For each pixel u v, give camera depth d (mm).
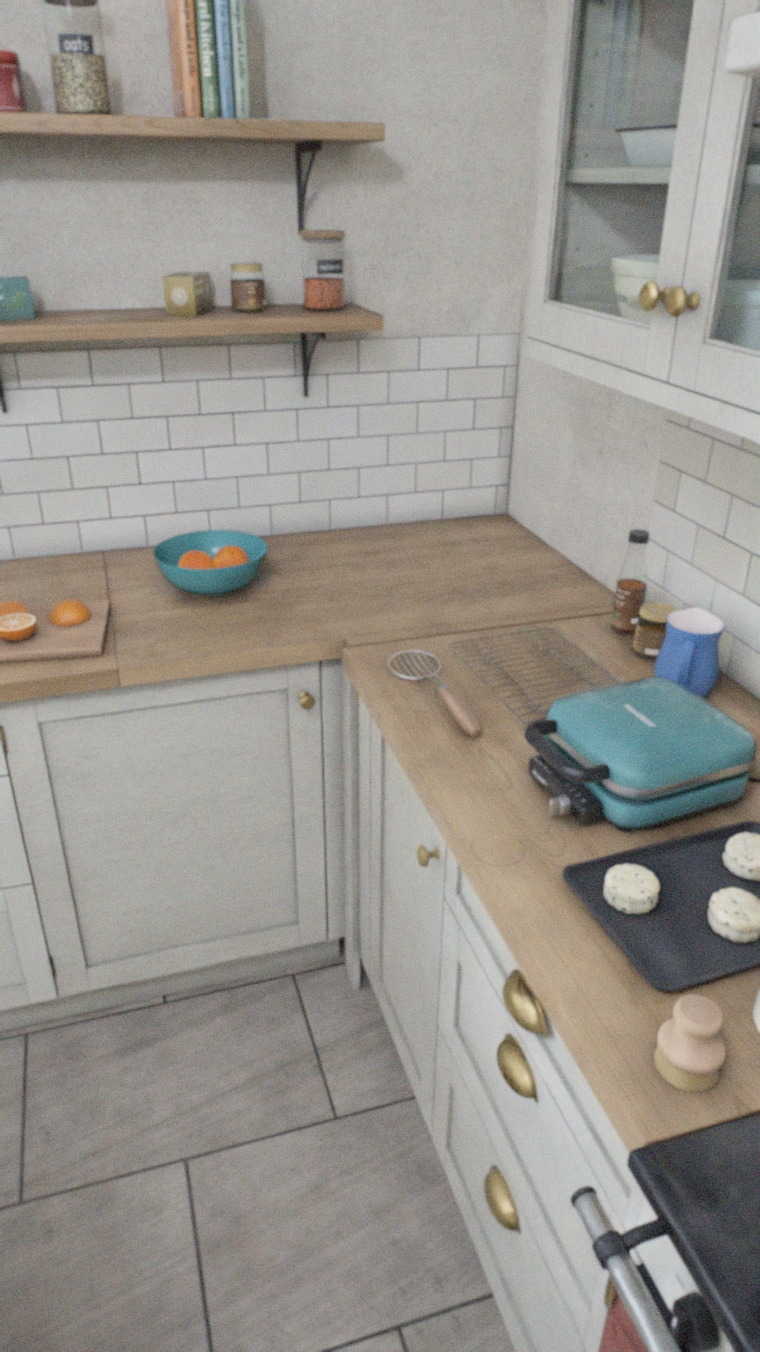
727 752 1236
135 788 1828
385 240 2065
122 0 1732
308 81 1881
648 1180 806
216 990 2181
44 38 1723
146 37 1769
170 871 1944
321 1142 1836
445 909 1439
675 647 1526
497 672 1653
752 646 1565
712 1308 727
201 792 1878
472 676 1639
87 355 1982
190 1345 1513
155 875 1938
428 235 2087
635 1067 915
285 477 2234
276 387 2131
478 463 2369
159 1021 2097
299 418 2180
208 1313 1558
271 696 1825
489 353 2245
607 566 2003
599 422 1955
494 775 1365
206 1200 1731
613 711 1303
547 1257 1214
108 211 1880
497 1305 1572
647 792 1198
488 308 2204
